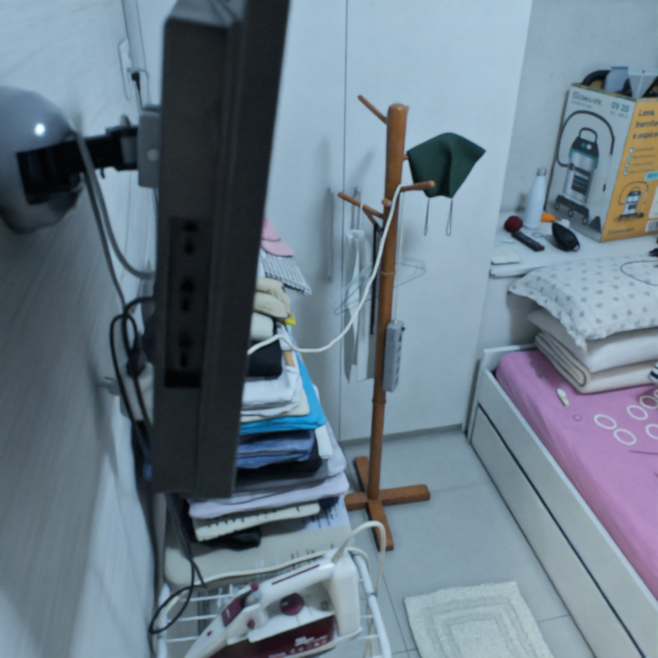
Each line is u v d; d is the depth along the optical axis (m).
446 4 1.639
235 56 0.303
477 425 2.449
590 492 1.726
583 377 2.025
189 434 0.435
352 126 1.770
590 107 2.296
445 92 1.773
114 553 0.790
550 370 2.177
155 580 1.091
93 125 0.955
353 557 1.086
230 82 0.310
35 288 0.578
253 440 1.024
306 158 1.793
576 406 1.996
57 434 0.600
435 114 1.803
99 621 0.674
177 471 0.452
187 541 0.875
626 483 1.691
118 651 0.745
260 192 0.344
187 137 0.324
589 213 2.409
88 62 0.959
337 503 1.174
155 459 0.442
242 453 1.004
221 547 1.081
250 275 0.371
